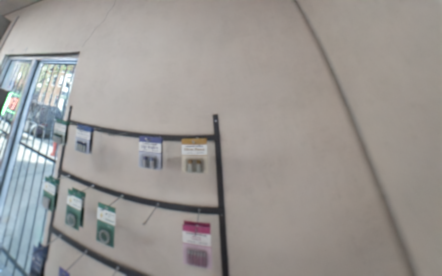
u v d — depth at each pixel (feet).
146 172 1.628
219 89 2.100
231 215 1.039
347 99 1.247
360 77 1.091
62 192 1.582
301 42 2.011
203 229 0.841
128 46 3.115
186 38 2.820
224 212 1.070
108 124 2.229
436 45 0.443
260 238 0.802
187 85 2.299
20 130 2.931
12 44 4.897
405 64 0.641
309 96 1.539
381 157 0.703
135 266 0.857
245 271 0.645
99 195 1.504
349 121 1.133
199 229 0.849
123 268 0.843
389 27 0.782
